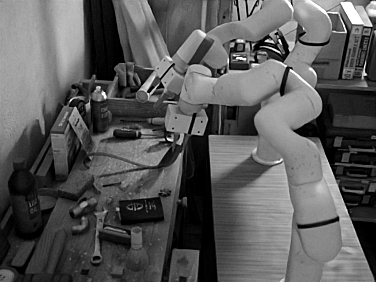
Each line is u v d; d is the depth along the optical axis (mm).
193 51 1831
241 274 1620
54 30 2039
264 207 1887
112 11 2535
